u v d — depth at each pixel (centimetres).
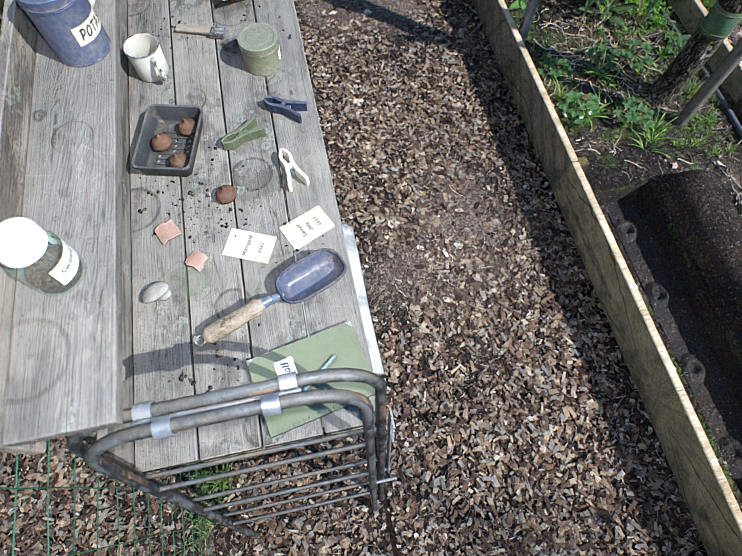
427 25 236.6
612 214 189.9
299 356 91.2
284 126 114.7
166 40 125.4
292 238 102.5
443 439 160.0
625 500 153.6
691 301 174.1
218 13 129.6
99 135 70.6
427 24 236.7
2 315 58.1
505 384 167.3
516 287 181.2
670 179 178.8
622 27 223.3
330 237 102.9
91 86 74.3
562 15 226.3
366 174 201.4
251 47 114.4
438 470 156.4
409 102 217.3
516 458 157.2
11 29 72.1
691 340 169.8
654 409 158.7
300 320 95.4
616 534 148.8
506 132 211.8
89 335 58.5
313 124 115.0
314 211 105.0
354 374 63.4
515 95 214.9
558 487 154.7
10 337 58.8
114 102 73.1
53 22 68.6
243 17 129.1
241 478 154.0
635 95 206.9
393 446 159.2
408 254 186.8
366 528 148.3
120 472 69.5
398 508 151.0
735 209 168.4
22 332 58.6
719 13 168.8
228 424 87.4
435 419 161.9
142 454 85.2
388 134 209.1
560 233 191.3
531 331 174.3
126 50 114.6
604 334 174.4
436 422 161.6
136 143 112.2
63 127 71.1
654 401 158.0
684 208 173.9
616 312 169.7
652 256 182.8
